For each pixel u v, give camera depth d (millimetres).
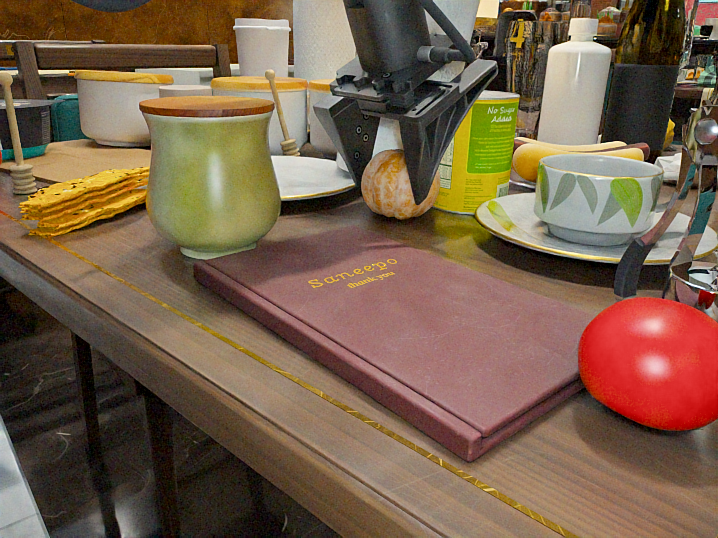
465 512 193
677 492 204
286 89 705
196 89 728
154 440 902
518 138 630
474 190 515
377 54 429
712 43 4158
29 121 672
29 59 1029
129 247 425
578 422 240
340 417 240
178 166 369
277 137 721
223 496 1214
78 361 1203
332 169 635
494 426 218
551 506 196
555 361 262
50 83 1466
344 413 242
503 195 530
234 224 380
